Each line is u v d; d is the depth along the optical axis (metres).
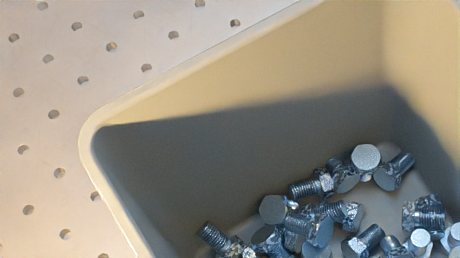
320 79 0.613
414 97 0.674
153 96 0.510
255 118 0.605
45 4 0.836
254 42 0.524
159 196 0.619
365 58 0.626
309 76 0.600
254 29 0.521
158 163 0.580
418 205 0.726
